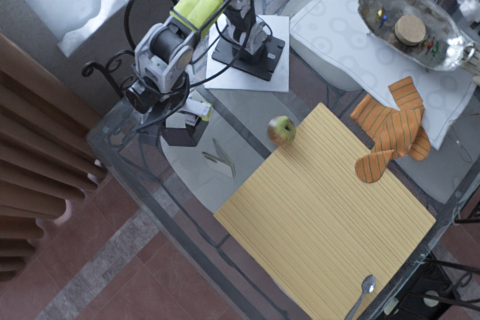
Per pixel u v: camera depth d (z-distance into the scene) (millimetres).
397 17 1052
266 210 969
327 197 973
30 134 1059
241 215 968
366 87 1035
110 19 1132
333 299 918
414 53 1027
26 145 1197
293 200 973
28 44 1012
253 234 957
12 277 1640
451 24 1005
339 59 1054
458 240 1663
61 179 1383
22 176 1178
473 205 1696
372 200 968
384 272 929
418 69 1046
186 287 1650
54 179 1474
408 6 1051
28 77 925
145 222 1714
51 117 1135
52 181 1425
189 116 806
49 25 994
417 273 1630
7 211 1295
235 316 1620
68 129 1259
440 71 1044
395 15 1054
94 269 1671
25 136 1038
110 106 1655
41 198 1465
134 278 1661
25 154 1108
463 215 1687
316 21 1081
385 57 1054
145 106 693
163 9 1436
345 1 1096
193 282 1655
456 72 1043
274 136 953
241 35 899
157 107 728
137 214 1722
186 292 1646
